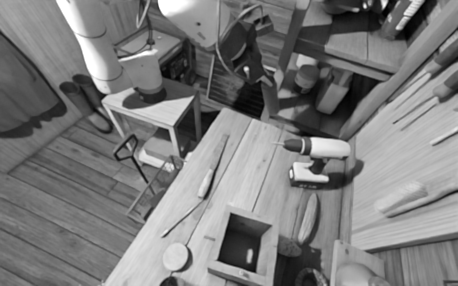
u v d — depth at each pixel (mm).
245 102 2121
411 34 754
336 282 408
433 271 349
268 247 464
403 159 490
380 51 690
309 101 1054
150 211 1236
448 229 331
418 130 481
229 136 860
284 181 764
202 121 2075
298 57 1216
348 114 1029
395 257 429
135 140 944
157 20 2165
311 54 722
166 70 2018
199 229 632
